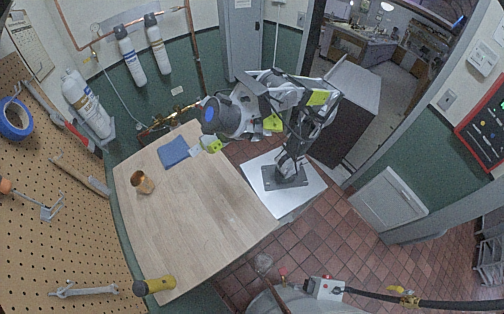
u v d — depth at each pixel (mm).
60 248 169
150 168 672
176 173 662
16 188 107
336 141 1423
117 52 700
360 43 2460
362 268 1141
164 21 761
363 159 1807
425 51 3173
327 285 465
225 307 864
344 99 1090
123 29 577
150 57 886
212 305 736
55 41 316
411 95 2995
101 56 638
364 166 1200
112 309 198
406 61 3867
